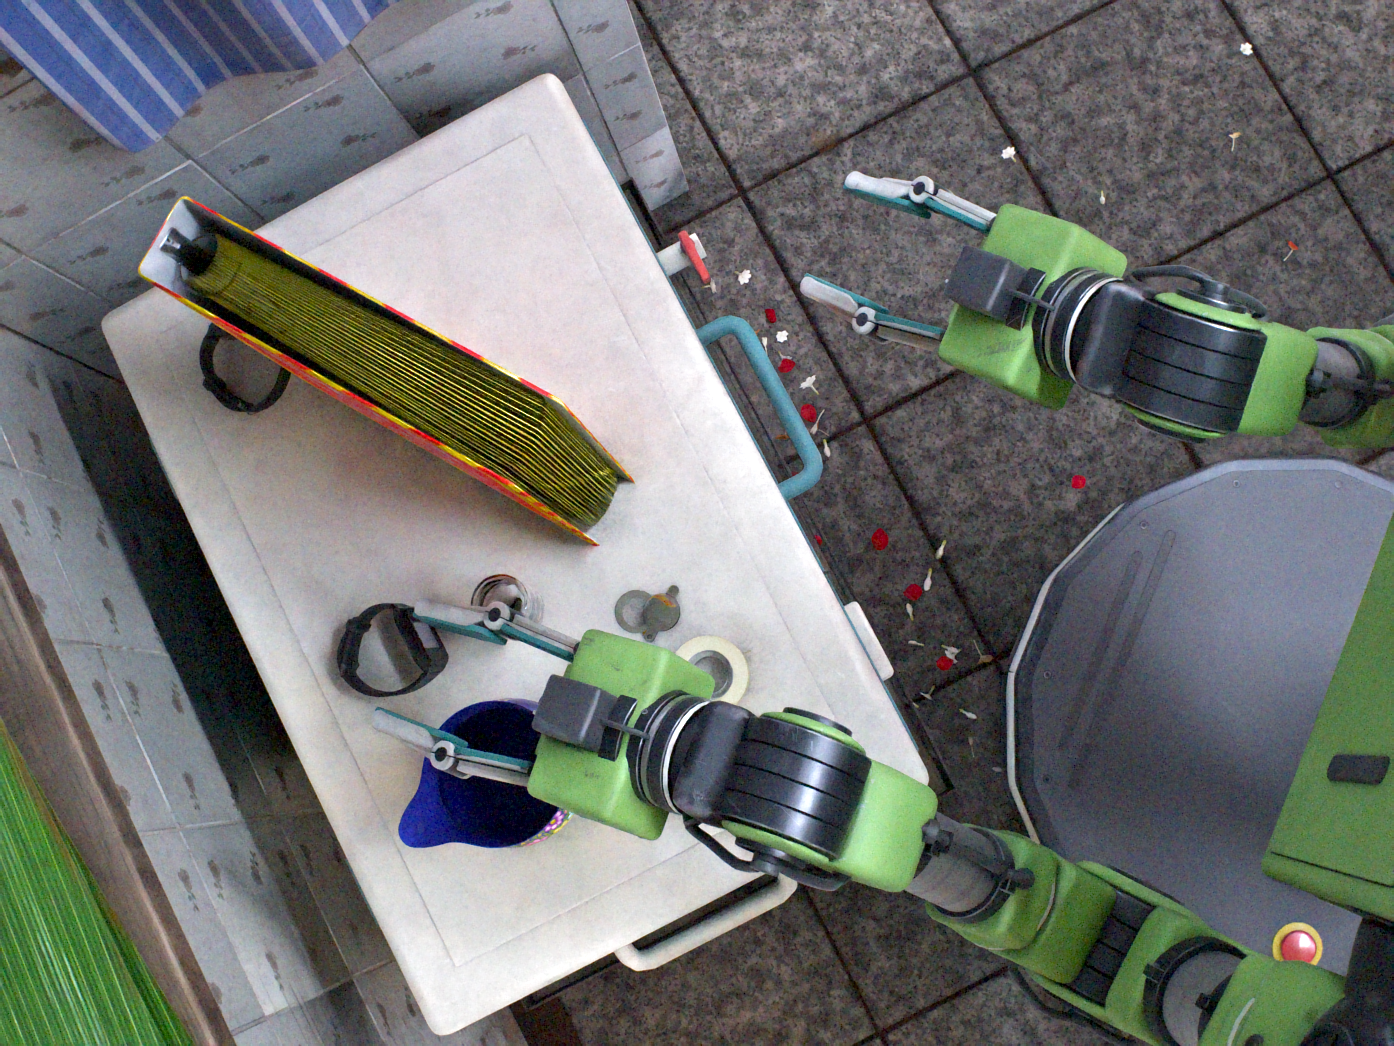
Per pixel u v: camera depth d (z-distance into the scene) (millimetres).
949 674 1944
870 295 2001
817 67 2039
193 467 1311
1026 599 1945
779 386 1297
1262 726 1654
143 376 1323
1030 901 1020
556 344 1292
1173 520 1684
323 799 1274
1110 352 950
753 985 1925
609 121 1727
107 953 644
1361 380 1021
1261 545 1673
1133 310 942
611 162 1832
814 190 2022
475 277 1304
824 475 1983
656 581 1265
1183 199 1980
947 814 1926
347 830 1268
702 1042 1923
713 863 1241
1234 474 1684
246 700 1621
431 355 998
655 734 937
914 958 1912
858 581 1965
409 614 1243
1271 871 943
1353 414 1036
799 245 2016
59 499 1417
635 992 1936
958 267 992
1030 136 2005
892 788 934
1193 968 976
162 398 1320
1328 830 855
